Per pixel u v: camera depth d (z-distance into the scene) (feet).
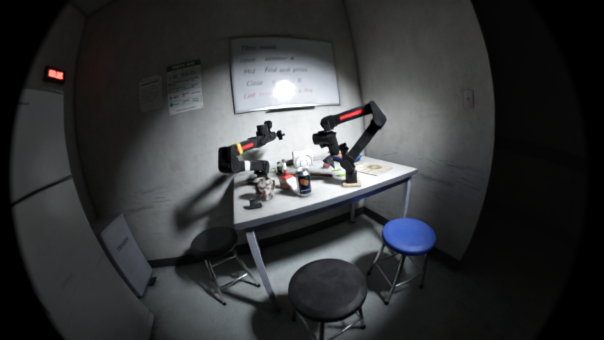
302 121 4.453
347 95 4.757
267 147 4.280
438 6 1.560
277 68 3.823
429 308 2.026
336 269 2.128
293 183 2.842
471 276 2.177
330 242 4.838
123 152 2.818
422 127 3.233
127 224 3.140
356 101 4.918
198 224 4.020
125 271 2.246
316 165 4.240
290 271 3.883
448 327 1.436
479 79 1.608
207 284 3.394
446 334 1.328
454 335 1.215
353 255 4.144
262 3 3.139
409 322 1.928
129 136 2.818
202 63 3.150
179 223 3.804
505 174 3.341
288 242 5.071
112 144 2.618
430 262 3.148
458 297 1.905
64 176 0.865
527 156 2.292
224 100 3.609
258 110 3.929
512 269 1.511
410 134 3.617
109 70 2.033
